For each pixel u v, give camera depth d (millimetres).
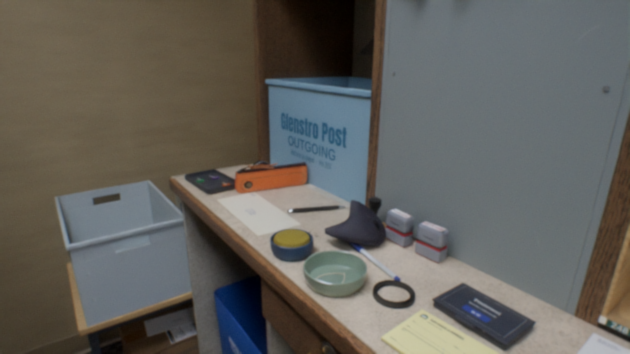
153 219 1604
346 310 550
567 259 533
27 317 1454
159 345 1398
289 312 645
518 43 535
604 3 444
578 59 478
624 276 508
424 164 714
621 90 447
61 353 1563
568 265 533
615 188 470
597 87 467
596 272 504
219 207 915
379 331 508
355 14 1317
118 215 1529
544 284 567
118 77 1426
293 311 632
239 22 1644
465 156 640
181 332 1465
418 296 583
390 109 759
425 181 719
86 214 1455
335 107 930
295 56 1231
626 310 517
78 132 1396
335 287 566
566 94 497
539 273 570
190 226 1186
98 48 1362
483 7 567
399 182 775
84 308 1103
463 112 628
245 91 1747
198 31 1553
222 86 1677
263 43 1154
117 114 1459
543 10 500
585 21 464
